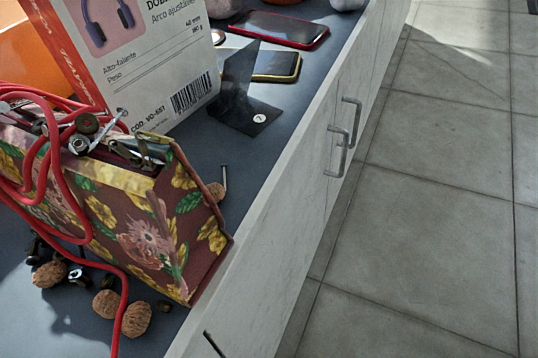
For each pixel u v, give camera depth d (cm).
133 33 32.2
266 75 46.9
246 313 39.0
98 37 29.6
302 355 74.3
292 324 78.8
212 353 32.3
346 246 91.3
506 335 74.4
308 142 44.1
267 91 45.8
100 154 20.5
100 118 22.3
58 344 25.8
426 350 73.4
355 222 96.1
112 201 20.0
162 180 18.5
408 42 160.3
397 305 80.1
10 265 30.6
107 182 18.7
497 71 140.3
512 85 133.4
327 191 73.0
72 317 27.0
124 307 25.7
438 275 84.3
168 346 25.1
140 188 17.6
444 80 138.4
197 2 36.9
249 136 40.0
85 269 29.8
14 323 27.1
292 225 49.1
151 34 33.8
